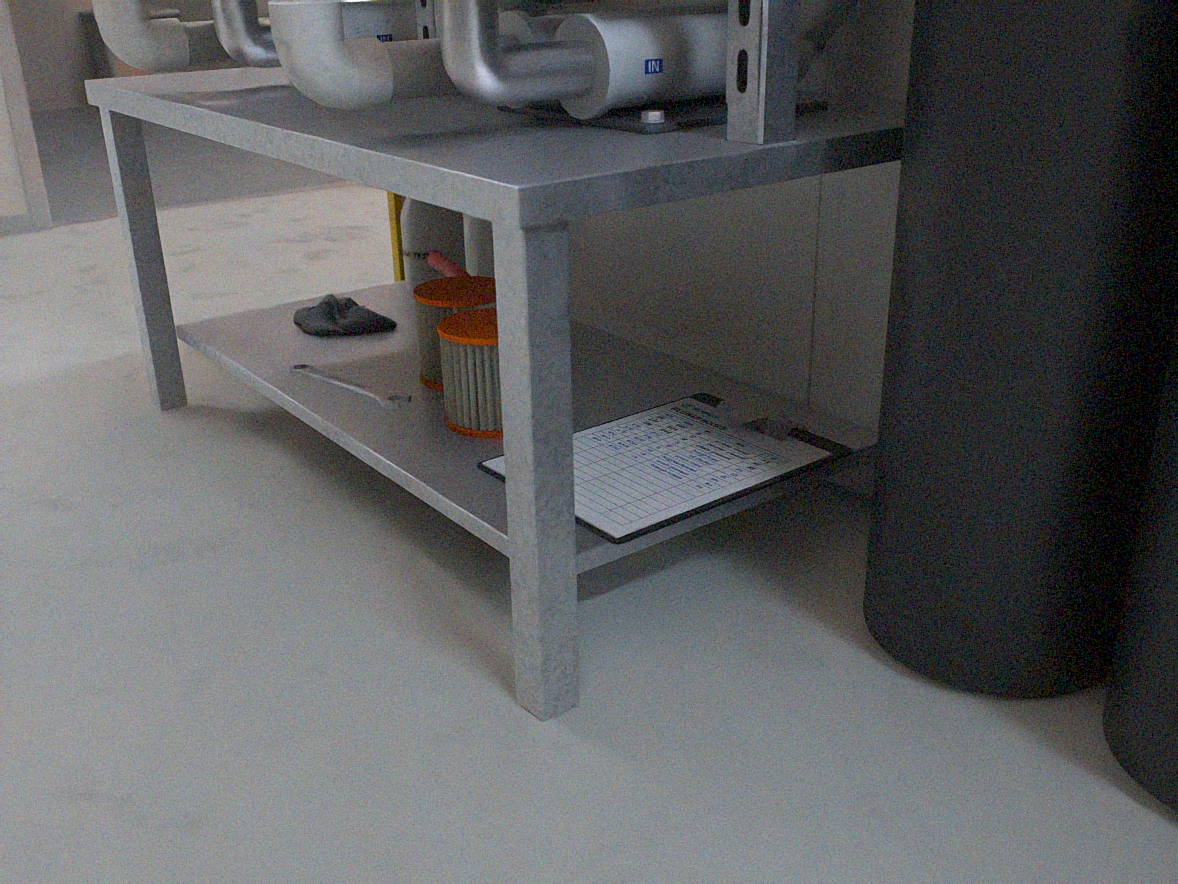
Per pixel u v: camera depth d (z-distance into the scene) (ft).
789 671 3.455
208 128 4.021
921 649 3.330
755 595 3.859
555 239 2.770
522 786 3.008
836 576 3.963
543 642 3.155
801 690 3.366
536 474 2.958
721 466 3.806
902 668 3.457
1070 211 2.722
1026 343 2.867
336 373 4.769
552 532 3.052
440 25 3.041
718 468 3.793
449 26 3.015
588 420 4.243
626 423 4.163
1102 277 2.776
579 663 3.516
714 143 3.117
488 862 2.761
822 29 3.621
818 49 3.791
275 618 3.789
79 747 3.194
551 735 3.199
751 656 3.531
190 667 3.539
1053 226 2.746
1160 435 2.732
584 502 3.582
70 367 6.134
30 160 8.984
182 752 3.164
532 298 2.782
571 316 5.805
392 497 4.604
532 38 3.457
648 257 5.213
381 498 4.598
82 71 16.544
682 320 5.138
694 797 2.956
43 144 13.382
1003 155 2.740
